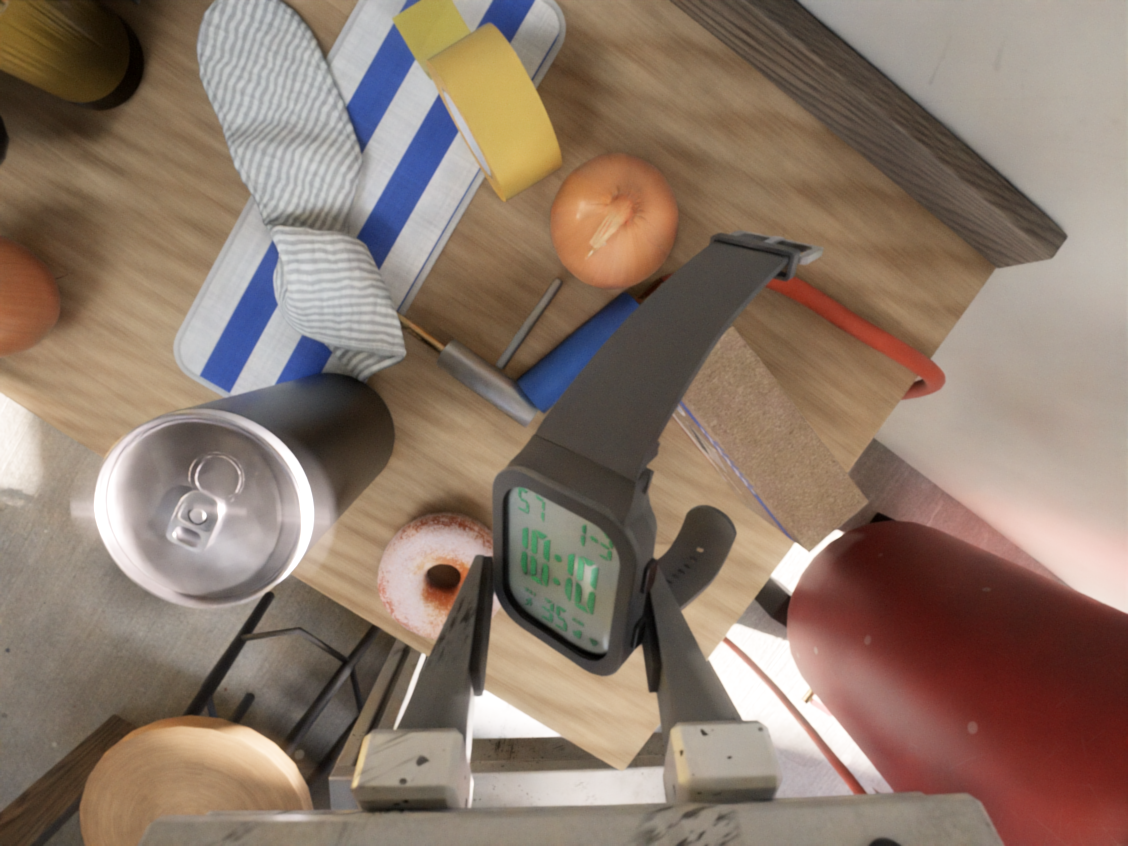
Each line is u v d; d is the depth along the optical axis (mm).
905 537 1013
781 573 1307
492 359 417
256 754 788
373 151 390
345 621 1265
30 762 1269
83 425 407
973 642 729
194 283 398
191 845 82
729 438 325
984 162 368
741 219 413
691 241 413
